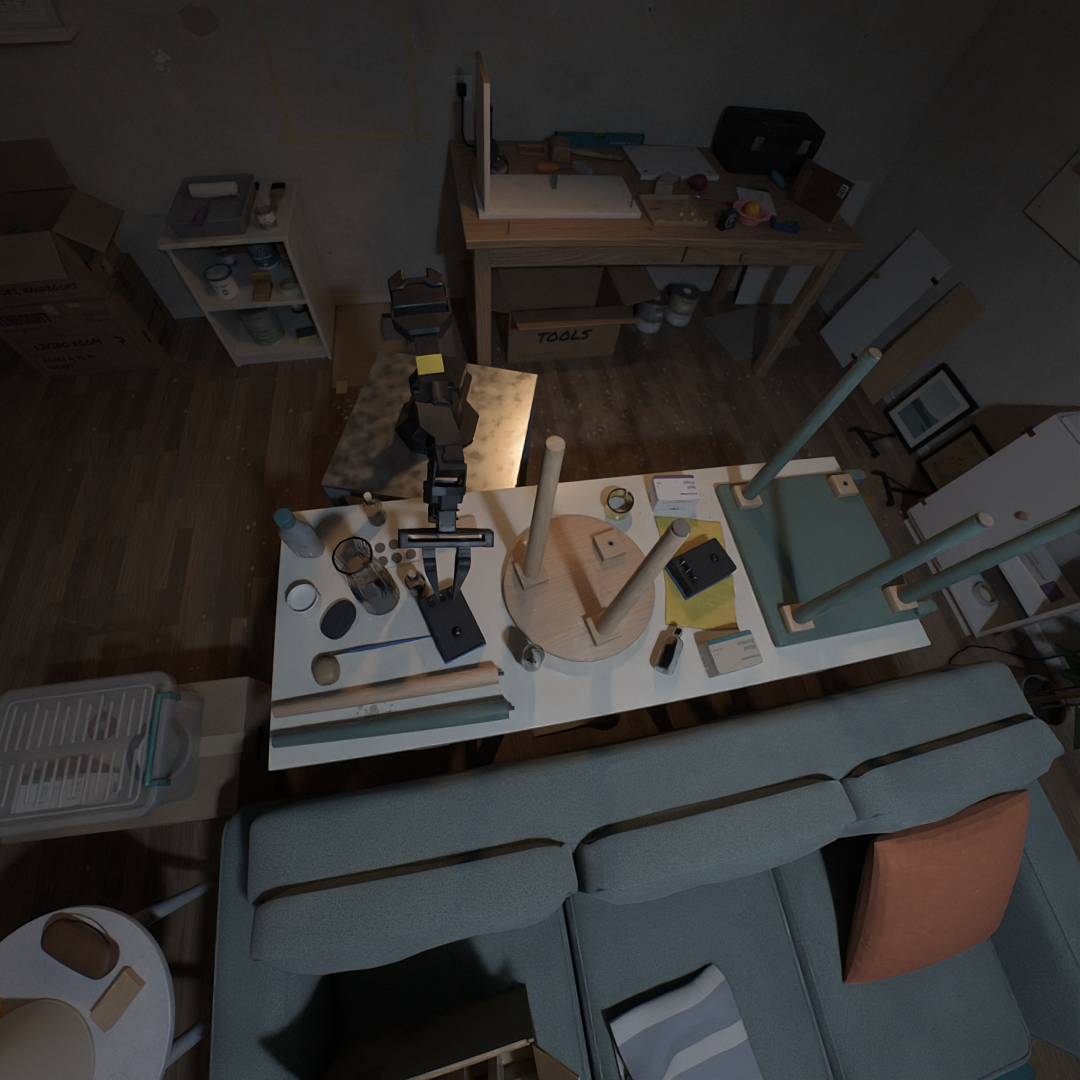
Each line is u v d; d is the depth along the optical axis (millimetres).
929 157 1992
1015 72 1618
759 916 977
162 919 1199
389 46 1515
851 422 2319
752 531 1040
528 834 735
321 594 910
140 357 2011
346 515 994
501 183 1629
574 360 2328
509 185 1627
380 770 1433
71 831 972
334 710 816
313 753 781
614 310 2059
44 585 1584
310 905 634
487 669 844
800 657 938
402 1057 738
